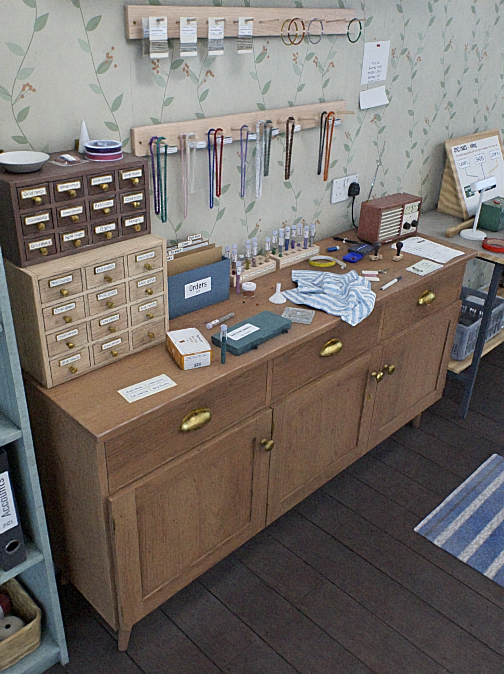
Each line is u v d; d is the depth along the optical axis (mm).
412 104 2418
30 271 1290
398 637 1790
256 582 1938
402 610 1870
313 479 2027
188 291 1717
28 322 1356
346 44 2024
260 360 1562
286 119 1929
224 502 1714
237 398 1603
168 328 1598
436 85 2489
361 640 1778
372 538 2113
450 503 2266
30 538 1511
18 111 1355
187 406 1473
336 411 1983
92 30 1407
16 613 1711
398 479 2375
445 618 1851
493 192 2828
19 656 1590
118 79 1496
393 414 2307
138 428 1381
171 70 1592
